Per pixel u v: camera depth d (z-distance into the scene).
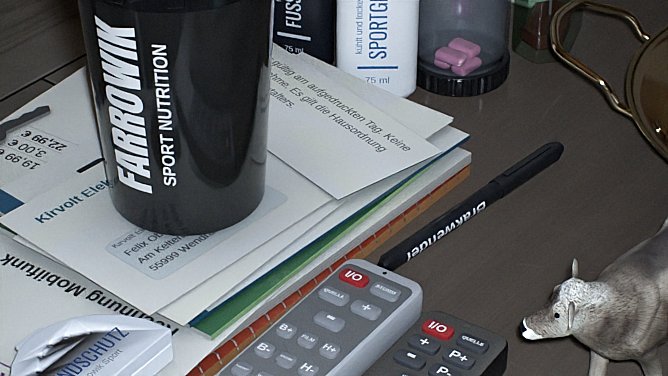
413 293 0.796
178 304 0.782
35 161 0.893
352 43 0.948
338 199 0.845
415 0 0.937
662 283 0.722
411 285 0.801
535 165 0.903
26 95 1.827
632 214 0.881
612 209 0.885
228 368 0.751
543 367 0.783
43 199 0.848
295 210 0.840
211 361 0.776
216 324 0.778
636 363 0.785
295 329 0.770
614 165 0.918
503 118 0.957
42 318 0.786
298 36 0.981
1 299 0.798
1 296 0.800
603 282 0.710
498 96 0.976
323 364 0.754
